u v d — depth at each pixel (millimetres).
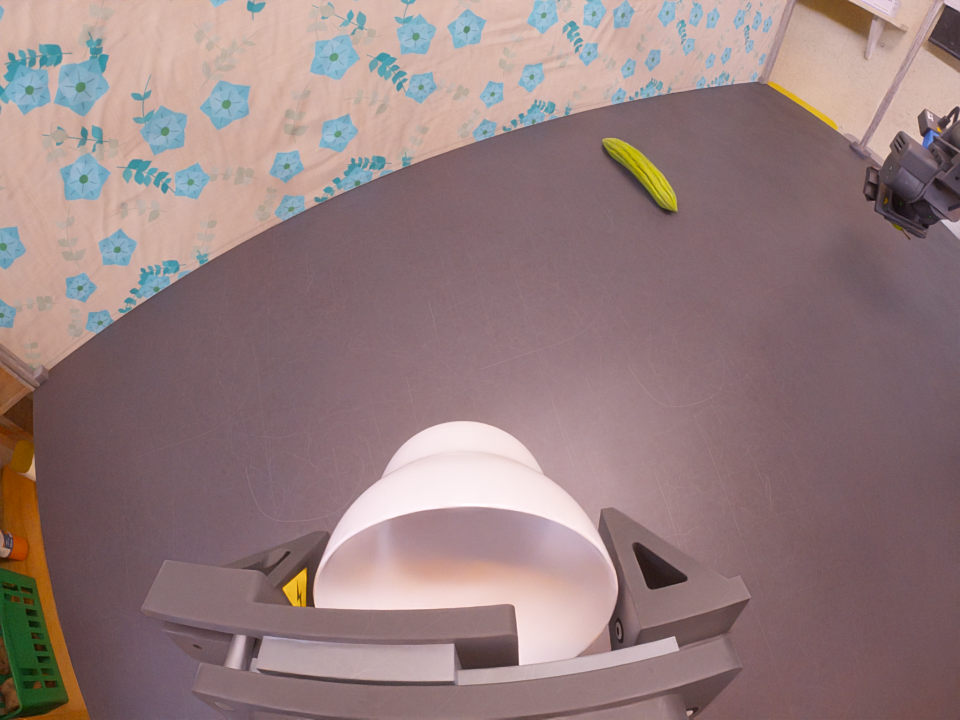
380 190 586
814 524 339
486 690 60
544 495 103
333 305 480
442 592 150
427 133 590
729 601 89
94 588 300
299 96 435
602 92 705
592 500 369
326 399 420
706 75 814
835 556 318
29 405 812
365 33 415
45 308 384
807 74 1133
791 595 305
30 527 795
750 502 358
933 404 400
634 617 94
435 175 602
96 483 361
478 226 543
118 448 384
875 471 361
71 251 369
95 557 318
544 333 459
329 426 406
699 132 710
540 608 137
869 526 329
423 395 423
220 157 431
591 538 98
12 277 324
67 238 355
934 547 300
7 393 653
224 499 364
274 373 435
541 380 431
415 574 151
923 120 320
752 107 820
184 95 345
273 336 459
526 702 57
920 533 313
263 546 344
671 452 389
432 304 479
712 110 776
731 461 381
